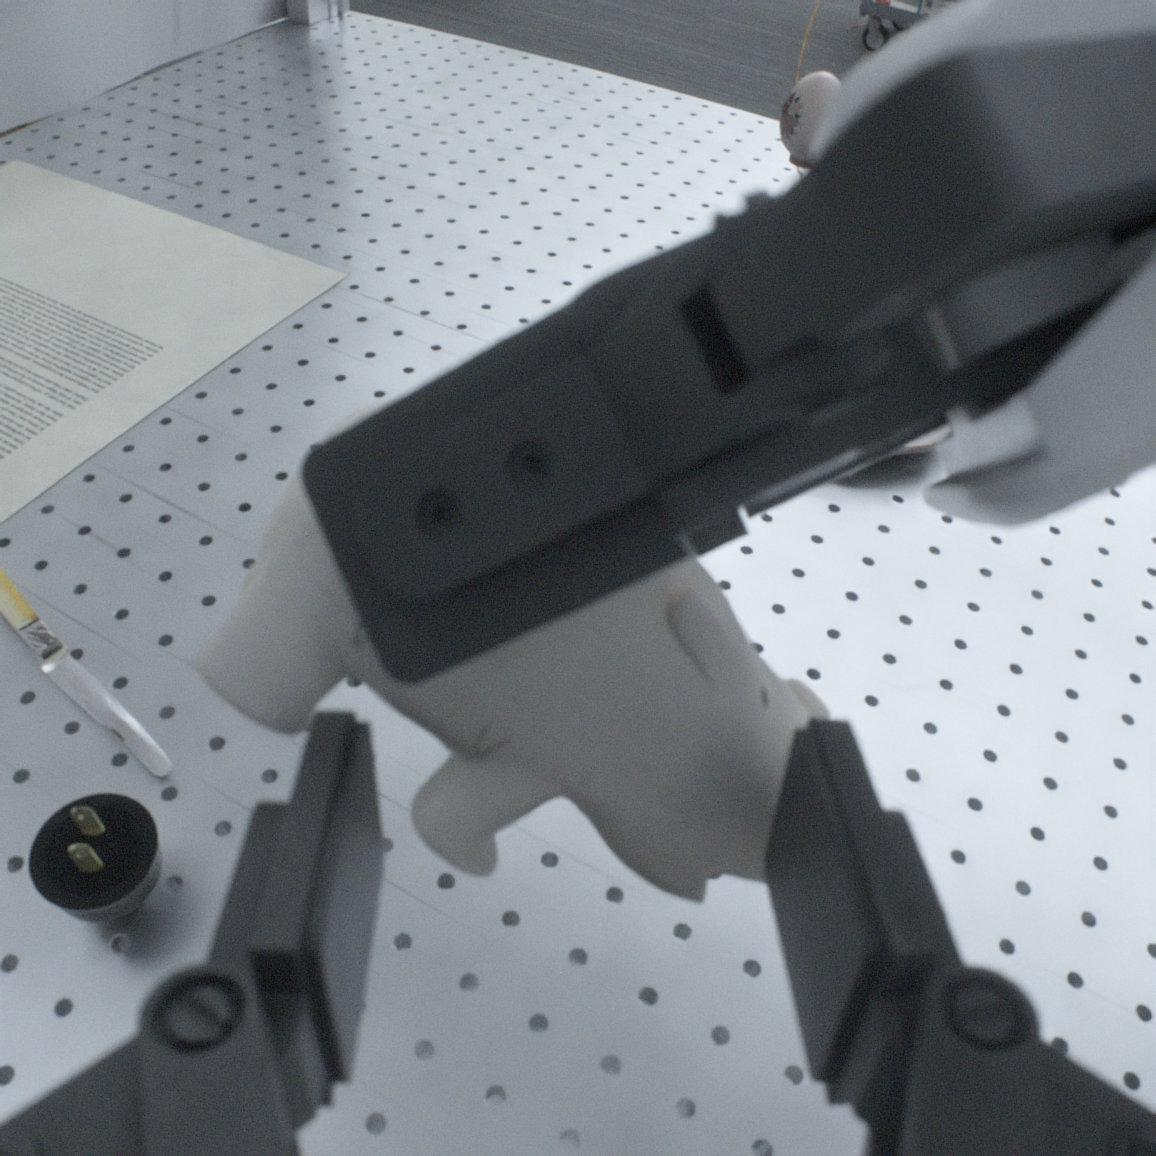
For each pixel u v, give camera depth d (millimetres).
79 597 391
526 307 556
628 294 97
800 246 72
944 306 103
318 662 137
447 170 671
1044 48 63
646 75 2947
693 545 170
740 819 150
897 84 60
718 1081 283
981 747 372
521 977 301
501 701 137
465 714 138
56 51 688
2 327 514
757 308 79
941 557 442
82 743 345
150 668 370
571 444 103
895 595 423
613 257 602
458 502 107
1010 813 352
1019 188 58
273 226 604
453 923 312
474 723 139
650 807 148
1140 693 395
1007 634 413
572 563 112
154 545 413
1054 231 68
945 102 59
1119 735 380
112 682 364
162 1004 93
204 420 471
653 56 3076
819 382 78
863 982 103
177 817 329
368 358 513
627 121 753
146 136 689
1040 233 67
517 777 144
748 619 408
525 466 107
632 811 148
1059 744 375
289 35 851
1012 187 58
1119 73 66
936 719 380
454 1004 294
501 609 114
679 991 301
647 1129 273
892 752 368
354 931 118
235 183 642
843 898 108
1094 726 382
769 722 150
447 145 700
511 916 320
